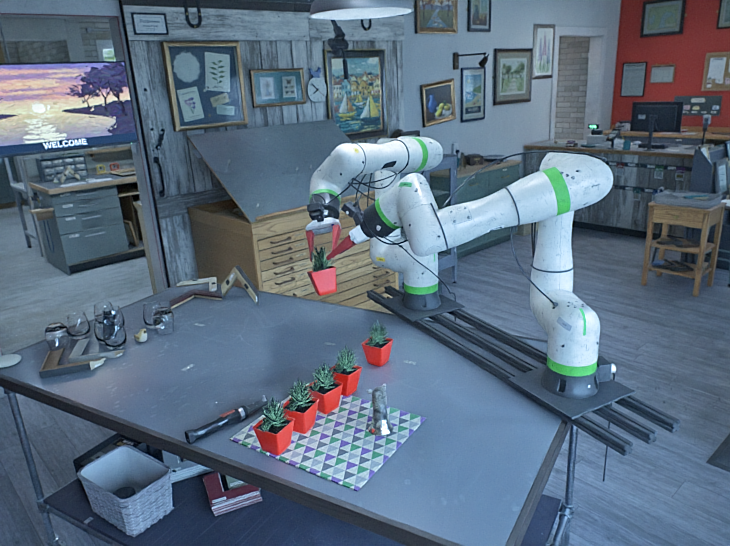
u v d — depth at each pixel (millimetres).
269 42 4308
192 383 1886
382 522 1258
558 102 8705
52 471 2879
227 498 2164
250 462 1477
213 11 3947
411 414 1640
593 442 2878
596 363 1626
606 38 7611
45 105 3278
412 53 5365
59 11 3386
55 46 8351
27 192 6141
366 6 1587
